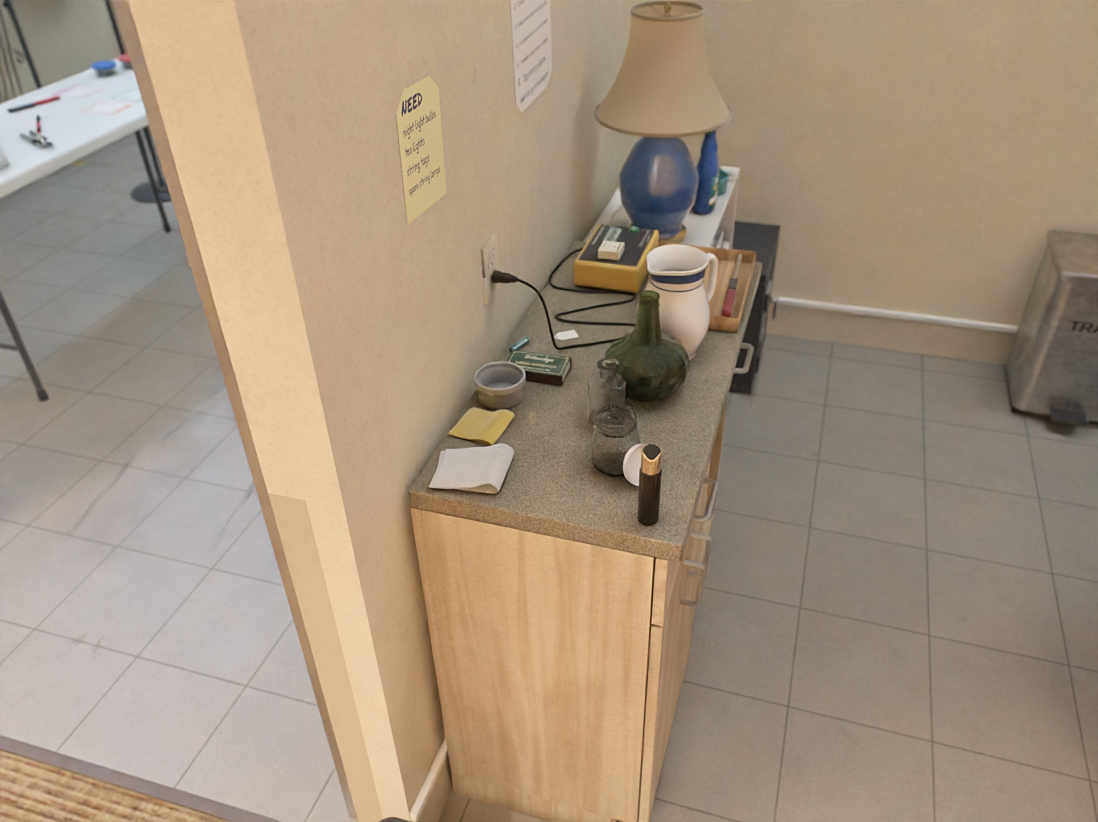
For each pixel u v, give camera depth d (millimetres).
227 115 928
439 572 1477
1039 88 2632
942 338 3147
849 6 2657
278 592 2353
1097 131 2651
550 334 1666
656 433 1488
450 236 1435
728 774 1907
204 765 1954
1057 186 2767
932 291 3073
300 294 1043
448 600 1513
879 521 2517
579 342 1724
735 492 2628
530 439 1483
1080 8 2493
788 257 3159
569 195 2053
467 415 1532
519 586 1436
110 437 2913
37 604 2340
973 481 2645
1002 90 2663
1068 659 2128
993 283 2996
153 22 892
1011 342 3081
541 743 1676
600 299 1858
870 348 3240
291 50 951
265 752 1975
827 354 3215
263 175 957
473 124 1451
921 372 3109
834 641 2183
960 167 2819
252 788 1907
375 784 1668
